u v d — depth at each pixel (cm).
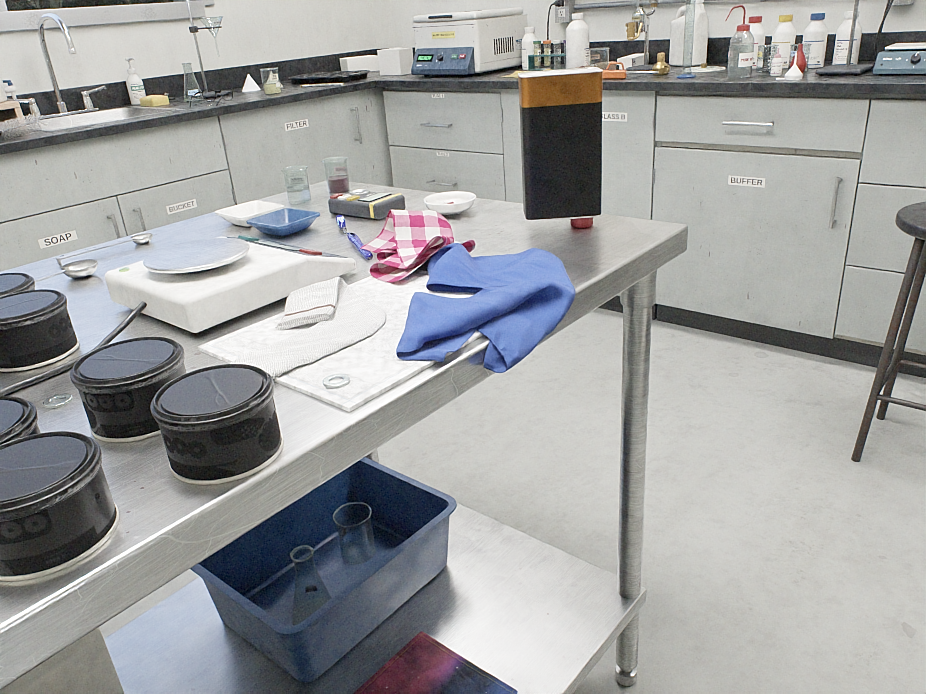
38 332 73.2
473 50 302.2
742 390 235.6
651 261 96.3
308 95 299.0
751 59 233.5
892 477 189.8
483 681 115.2
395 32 387.5
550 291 78.4
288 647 112.9
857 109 212.4
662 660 143.4
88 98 285.4
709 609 154.2
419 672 117.7
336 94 309.8
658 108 250.2
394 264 91.1
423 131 321.7
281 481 55.5
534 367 260.6
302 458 56.6
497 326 73.8
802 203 231.7
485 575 136.7
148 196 260.6
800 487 188.8
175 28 313.8
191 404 52.8
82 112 283.9
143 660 124.2
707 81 234.4
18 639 42.7
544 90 96.0
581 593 130.9
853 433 209.2
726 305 261.0
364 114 330.1
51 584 44.8
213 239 90.0
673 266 268.6
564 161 99.9
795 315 246.4
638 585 128.3
